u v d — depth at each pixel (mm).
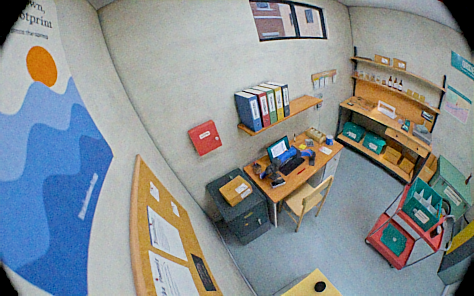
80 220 159
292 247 1513
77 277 78
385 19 734
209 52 967
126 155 524
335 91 1952
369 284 761
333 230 1489
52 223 88
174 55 863
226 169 1651
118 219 288
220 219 2069
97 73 416
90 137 299
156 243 372
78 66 257
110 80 570
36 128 93
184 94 1057
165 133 1136
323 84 1699
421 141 926
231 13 839
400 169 1454
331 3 1042
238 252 1638
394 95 1391
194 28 809
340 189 1887
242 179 1381
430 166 985
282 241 1612
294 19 1110
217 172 1610
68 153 189
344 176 2026
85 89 308
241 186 1320
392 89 1272
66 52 172
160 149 1178
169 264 355
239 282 1029
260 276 1337
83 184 213
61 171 153
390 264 762
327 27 1264
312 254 1363
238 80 1202
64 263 71
